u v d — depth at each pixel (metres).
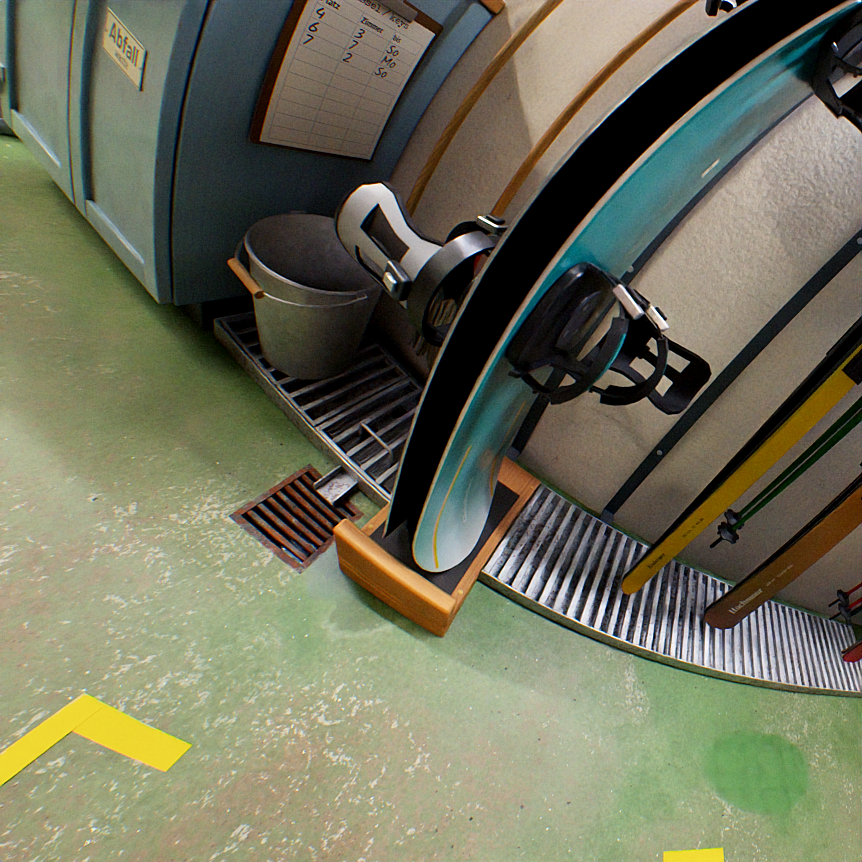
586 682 0.407
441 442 0.289
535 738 0.259
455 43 0.283
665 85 0.234
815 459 0.661
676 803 0.296
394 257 0.432
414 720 0.154
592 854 0.155
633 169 0.228
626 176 0.228
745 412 0.733
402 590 0.224
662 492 0.774
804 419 0.541
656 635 0.602
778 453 0.554
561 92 0.422
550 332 0.292
